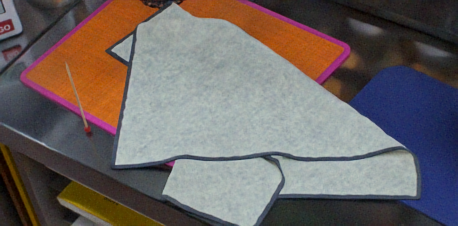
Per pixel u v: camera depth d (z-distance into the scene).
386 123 1.143
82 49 1.286
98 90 1.235
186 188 1.114
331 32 1.253
